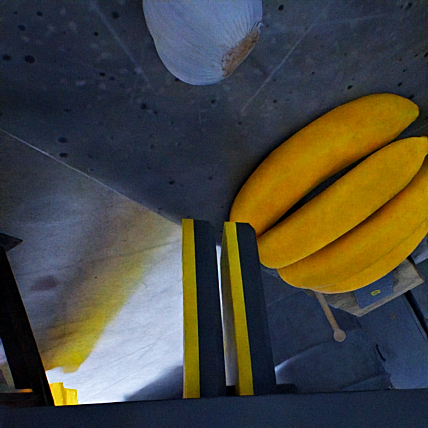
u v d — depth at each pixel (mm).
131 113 262
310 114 322
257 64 268
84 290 1974
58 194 1436
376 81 321
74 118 252
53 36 214
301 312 2208
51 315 2053
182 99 267
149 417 88
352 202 321
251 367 110
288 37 261
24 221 1485
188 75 203
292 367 2166
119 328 2443
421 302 3163
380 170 320
